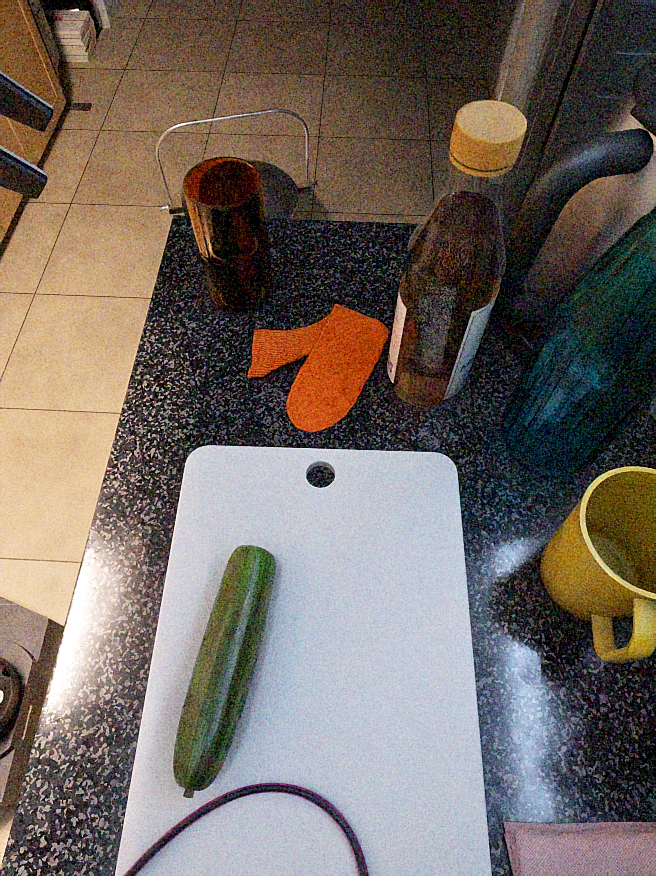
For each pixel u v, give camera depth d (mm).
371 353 538
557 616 424
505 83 1622
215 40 2396
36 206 1896
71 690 400
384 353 543
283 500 460
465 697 389
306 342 534
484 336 553
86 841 358
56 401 1521
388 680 395
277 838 351
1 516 1363
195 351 545
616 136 362
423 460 477
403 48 2361
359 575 430
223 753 347
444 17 2483
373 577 429
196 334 555
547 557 421
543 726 389
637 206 392
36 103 418
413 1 2551
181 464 486
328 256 606
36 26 1865
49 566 1303
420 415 509
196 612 417
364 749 374
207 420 508
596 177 369
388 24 2455
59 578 1290
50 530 1345
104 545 452
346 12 2505
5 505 1376
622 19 1286
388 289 583
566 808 366
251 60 2321
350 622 414
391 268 597
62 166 1996
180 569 433
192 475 471
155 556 447
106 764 378
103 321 1654
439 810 358
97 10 2358
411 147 2042
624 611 372
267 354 529
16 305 1685
